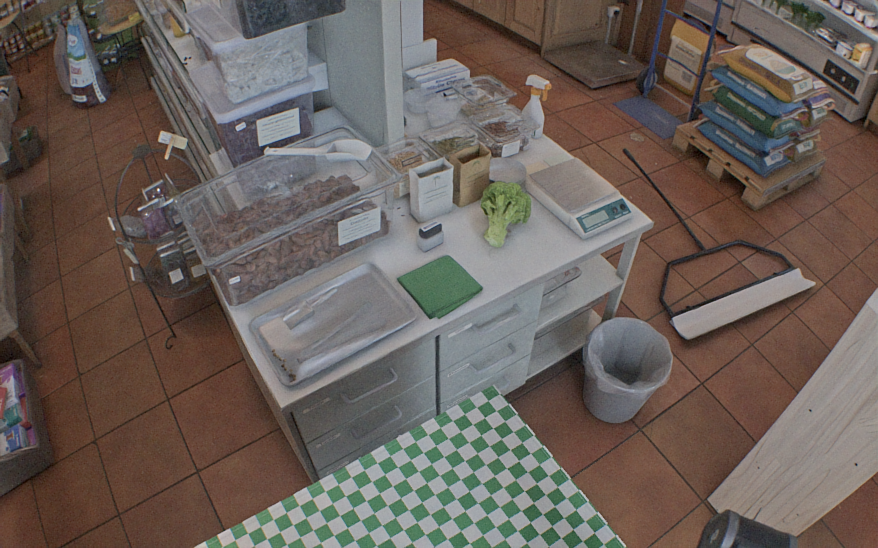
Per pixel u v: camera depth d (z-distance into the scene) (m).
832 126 3.373
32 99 3.524
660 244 2.519
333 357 1.377
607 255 2.463
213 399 2.020
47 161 2.945
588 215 1.614
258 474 1.866
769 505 1.568
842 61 3.182
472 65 3.409
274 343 1.395
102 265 2.399
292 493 1.834
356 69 1.693
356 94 1.784
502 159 1.754
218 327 2.202
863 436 1.159
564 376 2.112
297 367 1.358
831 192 2.884
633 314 2.288
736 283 2.408
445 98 2.008
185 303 2.269
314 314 1.447
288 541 0.932
